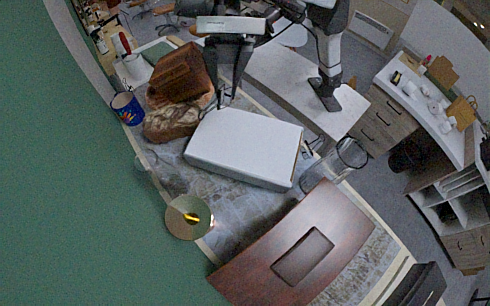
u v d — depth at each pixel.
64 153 0.131
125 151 0.393
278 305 0.222
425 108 0.854
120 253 0.119
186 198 0.306
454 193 0.781
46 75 0.144
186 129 0.486
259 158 0.415
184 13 0.244
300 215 0.299
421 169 1.257
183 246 0.293
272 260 0.263
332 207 0.304
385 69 1.020
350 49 2.440
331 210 0.301
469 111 0.629
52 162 0.104
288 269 0.248
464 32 0.505
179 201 0.304
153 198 0.357
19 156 0.064
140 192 0.302
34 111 0.100
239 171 0.405
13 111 0.068
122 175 0.269
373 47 2.494
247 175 0.406
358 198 0.446
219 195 0.453
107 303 0.062
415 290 0.213
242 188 0.462
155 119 0.438
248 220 0.423
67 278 0.051
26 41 0.094
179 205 0.302
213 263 0.375
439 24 0.716
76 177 0.132
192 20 2.828
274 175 0.396
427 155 1.301
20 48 0.081
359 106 0.667
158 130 0.445
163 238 0.240
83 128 0.213
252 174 0.401
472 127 0.680
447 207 1.003
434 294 0.179
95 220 0.120
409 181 1.342
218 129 0.453
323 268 0.251
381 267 0.339
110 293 0.072
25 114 0.084
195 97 0.553
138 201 0.260
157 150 0.513
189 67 0.451
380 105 1.080
